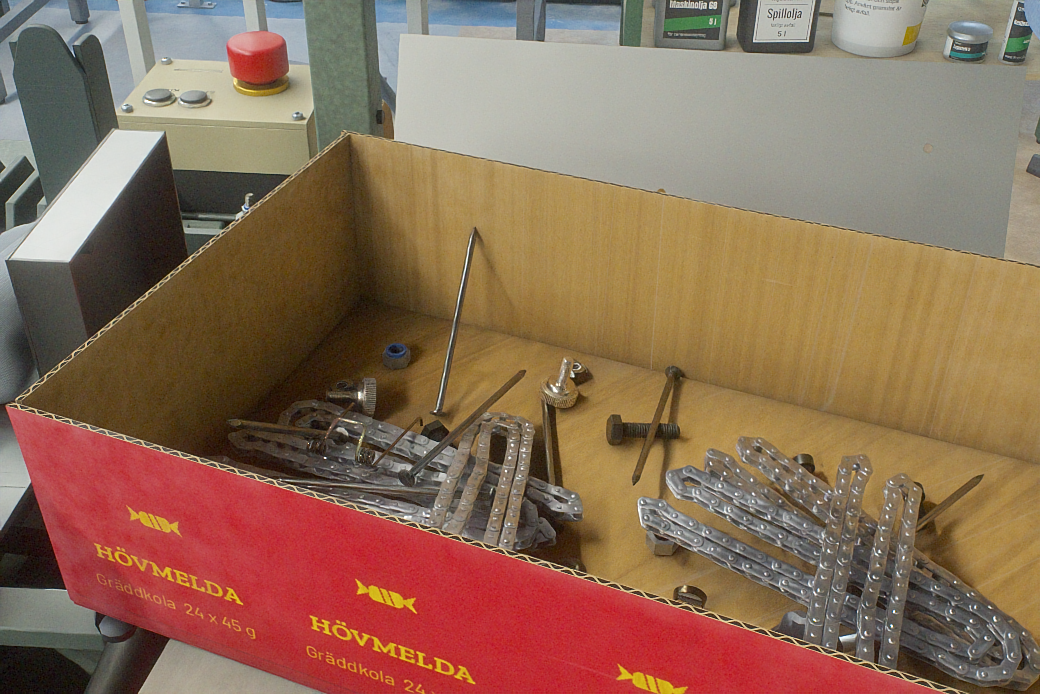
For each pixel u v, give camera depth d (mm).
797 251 552
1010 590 501
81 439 423
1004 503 544
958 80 763
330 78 878
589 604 368
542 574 369
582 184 576
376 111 912
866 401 583
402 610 407
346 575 408
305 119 964
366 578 405
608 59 785
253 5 2950
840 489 499
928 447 575
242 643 459
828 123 774
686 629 358
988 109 763
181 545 437
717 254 569
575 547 519
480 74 794
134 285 692
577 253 600
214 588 445
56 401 449
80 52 682
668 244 577
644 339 615
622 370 623
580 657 385
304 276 606
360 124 899
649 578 505
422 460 522
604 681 387
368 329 652
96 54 702
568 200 585
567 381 592
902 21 3061
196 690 460
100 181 604
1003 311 529
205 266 521
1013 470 563
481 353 634
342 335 647
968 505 543
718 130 782
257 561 424
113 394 481
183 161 987
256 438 553
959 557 517
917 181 772
